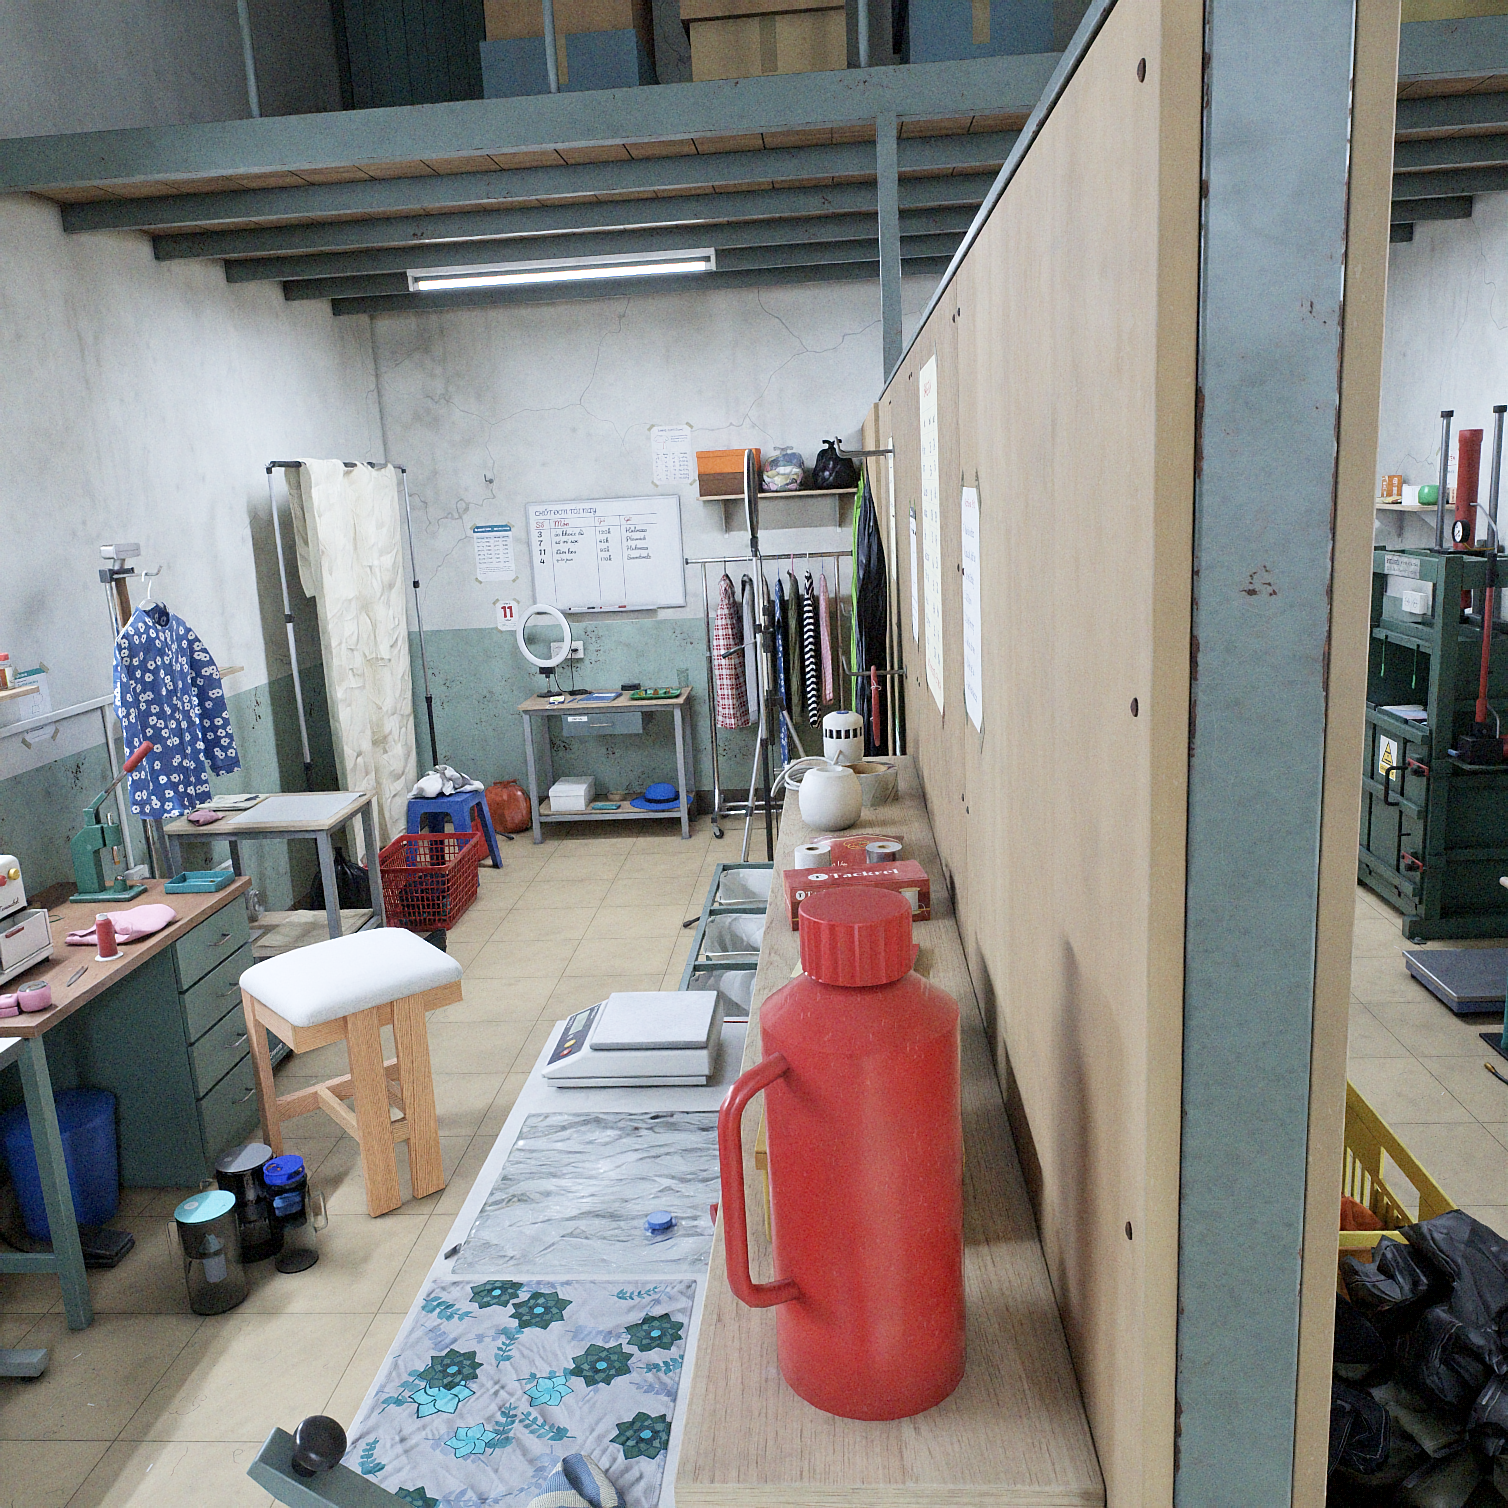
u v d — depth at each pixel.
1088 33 0.542
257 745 5.204
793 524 6.729
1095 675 0.589
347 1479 0.983
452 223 4.454
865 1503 0.652
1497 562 4.441
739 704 6.562
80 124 4.132
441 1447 1.401
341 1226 3.279
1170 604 0.476
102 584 4.156
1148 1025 0.513
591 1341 1.562
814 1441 0.681
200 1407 2.648
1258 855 0.492
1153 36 0.443
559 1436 1.408
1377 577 5.100
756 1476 0.659
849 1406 0.694
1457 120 3.664
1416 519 5.806
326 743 5.893
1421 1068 3.783
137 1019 3.409
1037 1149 0.846
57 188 3.804
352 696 5.612
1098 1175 0.629
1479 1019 4.079
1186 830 0.495
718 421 6.642
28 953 3.044
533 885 6.010
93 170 3.413
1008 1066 0.994
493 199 3.911
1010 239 0.810
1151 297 0.459
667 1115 2.110
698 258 5.461
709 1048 2.196
